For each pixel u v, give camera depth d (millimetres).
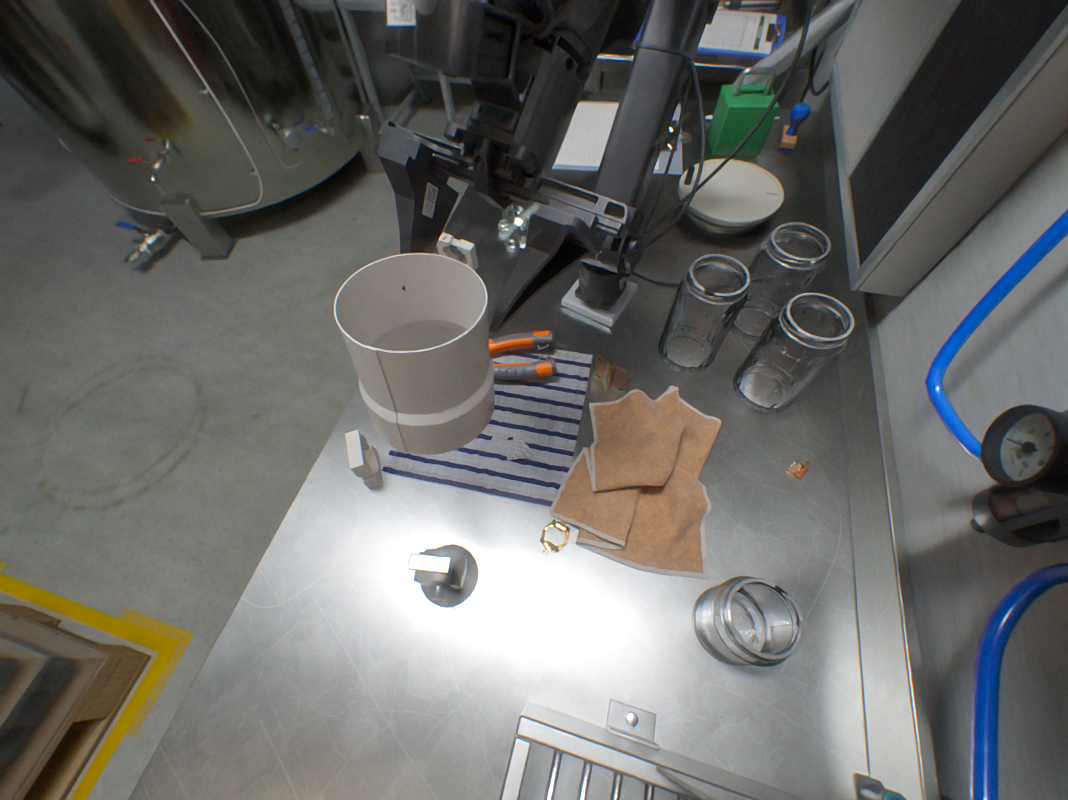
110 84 1476
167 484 1499
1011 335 336
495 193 270
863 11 632
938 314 420
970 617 318
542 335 562
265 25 1562
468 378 269
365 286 279
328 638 427
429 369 243
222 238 2038
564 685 398
